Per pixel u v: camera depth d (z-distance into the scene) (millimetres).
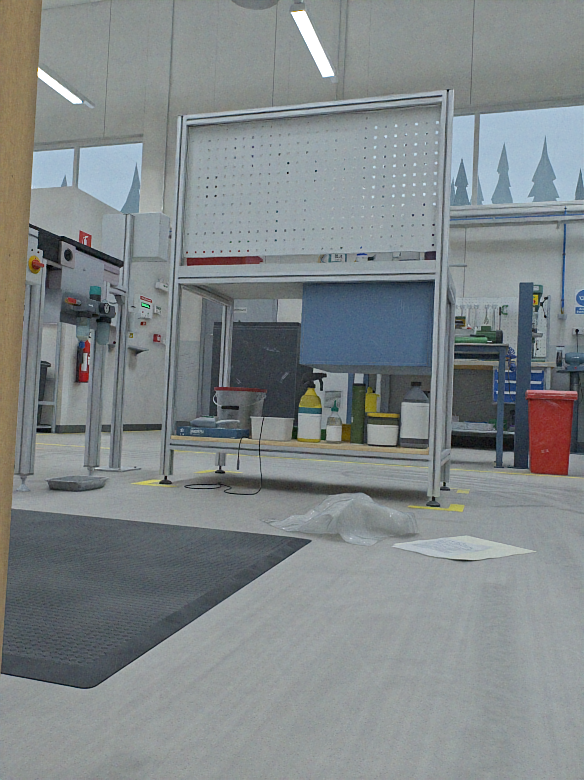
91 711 673
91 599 1021
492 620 1036
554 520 2119
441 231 2366
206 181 2670
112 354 7090
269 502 2235
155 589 1091
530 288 4409
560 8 7274
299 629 951
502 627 1003
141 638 867
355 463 4146
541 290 6678
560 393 3939
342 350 2488
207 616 992
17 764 571
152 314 7886
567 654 900
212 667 799
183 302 8409
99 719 657
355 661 839
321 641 906
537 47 7322
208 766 580
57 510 1886
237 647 869
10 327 191
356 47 7925
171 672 779
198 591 1090
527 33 7361
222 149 2657
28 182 197
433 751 623
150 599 1034
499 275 7308
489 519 2077
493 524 1982
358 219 2479
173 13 8672
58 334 6281
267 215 2586
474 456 5502
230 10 8435
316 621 991
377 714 694
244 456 4324
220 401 2943
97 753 593
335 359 2494
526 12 7376
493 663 854
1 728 631
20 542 1403
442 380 2327
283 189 2572
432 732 660
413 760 605
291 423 2623
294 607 1056
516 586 1254
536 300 6664
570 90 7198
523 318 4412
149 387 7871
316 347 2518
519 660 869
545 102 7348
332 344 2501
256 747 616
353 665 825
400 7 7795
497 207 7324
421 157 2423
